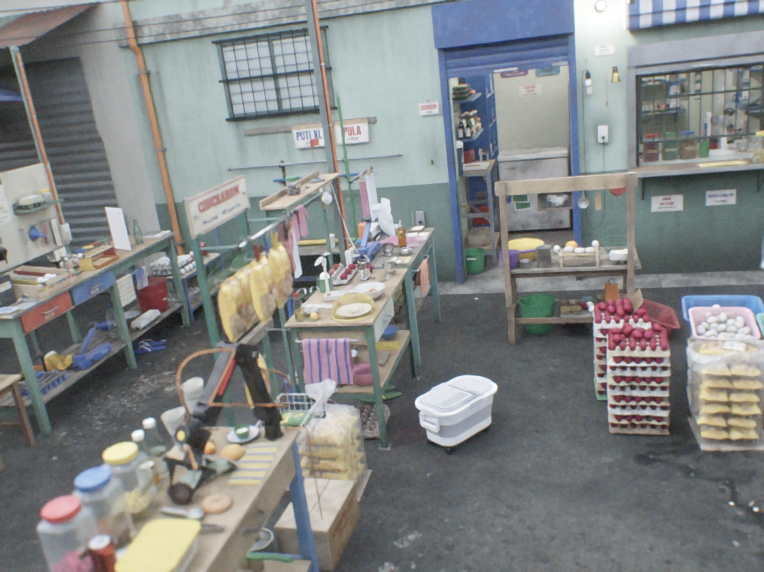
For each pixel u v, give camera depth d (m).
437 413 3.611
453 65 5.757
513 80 7.747
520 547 2.973
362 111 6.132
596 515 3.111
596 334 3.977
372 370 3.708
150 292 5.740
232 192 2.836
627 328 3.662
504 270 4.738
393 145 6.165
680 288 5.604
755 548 2.807
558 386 4.289
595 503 3.191
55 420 4.663
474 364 4.722
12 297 4.389
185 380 5.033
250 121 6.403
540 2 5.339
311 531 2.746
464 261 6.387
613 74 5.482
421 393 4.413
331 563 2.956
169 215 6.916
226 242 6.864
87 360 4.868
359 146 6.240
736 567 2.723
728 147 5.892
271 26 6.078
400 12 5.792
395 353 4.192
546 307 4.965
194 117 6.519
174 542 1.943
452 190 6.084
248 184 6.610
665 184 5.741
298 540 2.966
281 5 5.951
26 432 4.325
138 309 6.009
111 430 4.432
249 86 6.281
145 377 5.170
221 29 6.139
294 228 3.887
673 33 5.375
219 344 2.373
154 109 6.549
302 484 2.673
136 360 5.510
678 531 2.953
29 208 4.812
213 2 6.129
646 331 3.607
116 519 2.053
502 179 7.582
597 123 5.712
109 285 5.053
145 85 6.452
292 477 2.590
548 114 7.777
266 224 3.562
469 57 5.714
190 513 2.177
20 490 3.879
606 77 5.499
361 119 6.122
